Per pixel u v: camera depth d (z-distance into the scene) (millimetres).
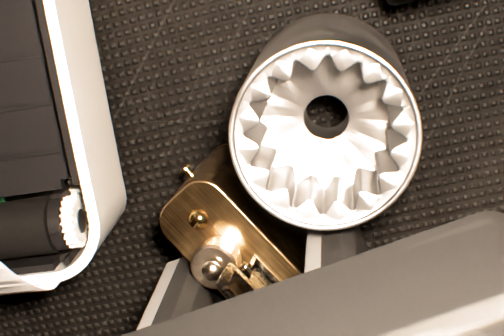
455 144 198
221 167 184
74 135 174
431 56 192
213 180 176
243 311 122
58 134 180
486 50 190
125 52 196
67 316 219
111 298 216
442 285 108
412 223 204
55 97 172
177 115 200
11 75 176
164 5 192
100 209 181
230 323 121
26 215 180
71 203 181
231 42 194
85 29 183
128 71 197
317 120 198
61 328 220
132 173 205
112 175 192
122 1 192
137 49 195
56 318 219
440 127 197
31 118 179
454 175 200
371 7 189
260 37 193
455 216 203
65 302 217
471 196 201
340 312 112
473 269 109
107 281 215
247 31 193
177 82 197
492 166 199
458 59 191
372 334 105
